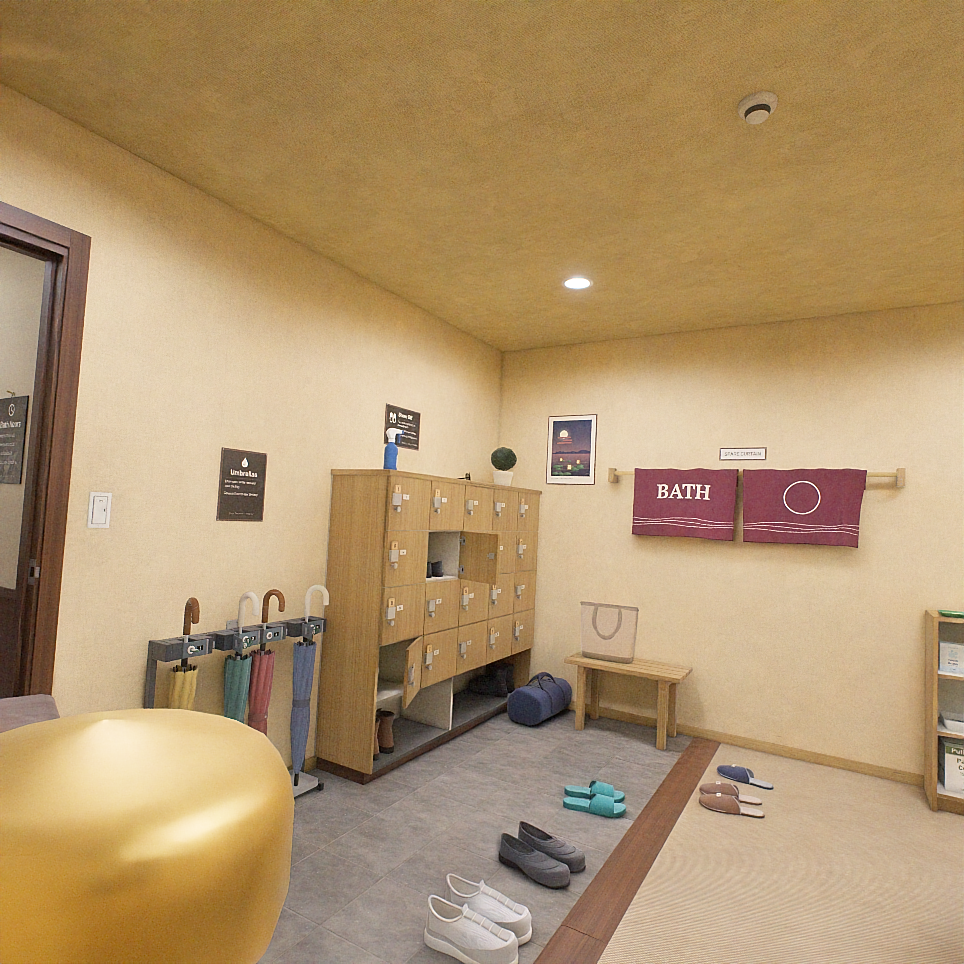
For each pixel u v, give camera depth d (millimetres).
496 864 2159
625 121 1816
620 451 3924
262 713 2431
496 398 4361
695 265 2796
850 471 3191
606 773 2985
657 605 3732
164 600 2234
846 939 1851
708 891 2061
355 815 2456
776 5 1389
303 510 2807
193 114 1882
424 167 2109
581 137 1902
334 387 2968
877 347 3240
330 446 2950
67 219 1938
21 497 2215
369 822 2406
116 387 2076
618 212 2351
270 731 2660
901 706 3073
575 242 2623
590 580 3963
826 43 1490
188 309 2300
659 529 3683
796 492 3312
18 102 1819
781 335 3485
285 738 2733
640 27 1469
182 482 2289
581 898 1986
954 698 2960
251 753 57
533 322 3724
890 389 3196
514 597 3849
